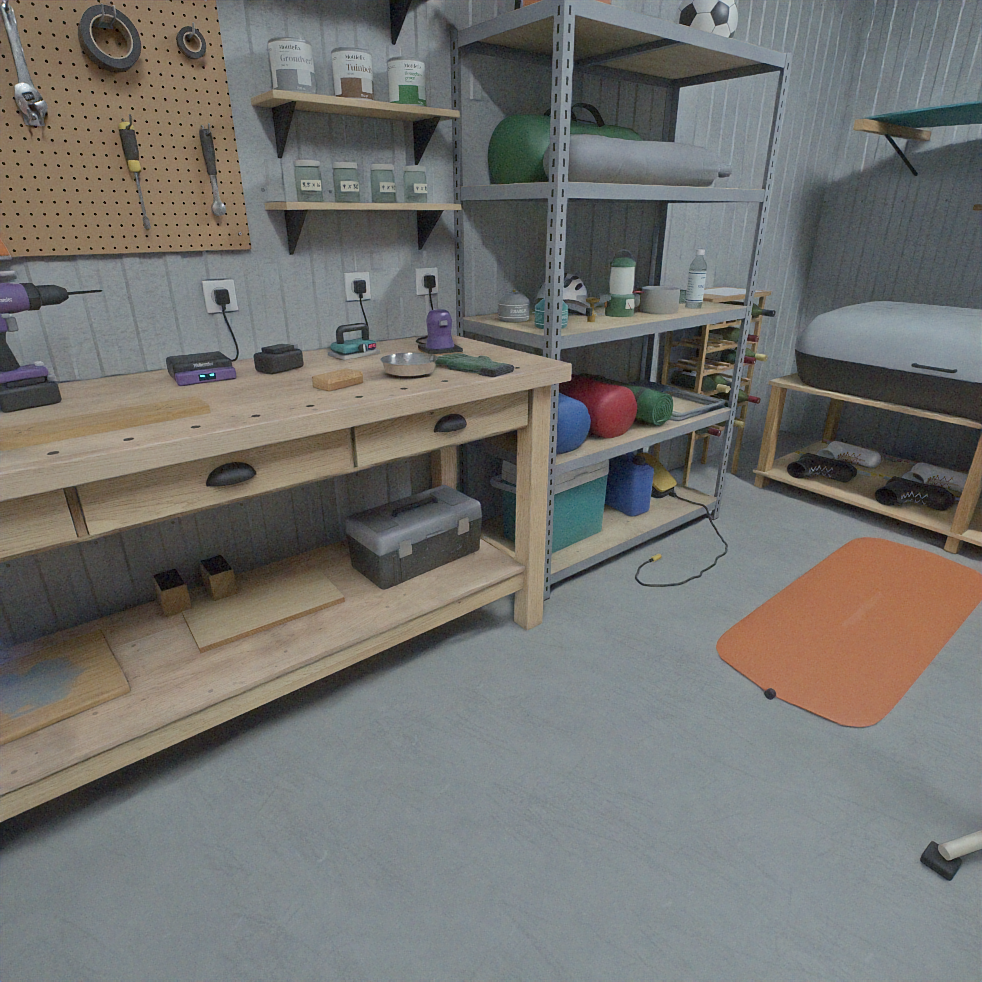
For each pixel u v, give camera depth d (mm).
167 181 1566
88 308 1561
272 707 1784
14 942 1209
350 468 1517
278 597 1826
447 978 1152
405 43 1843
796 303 3706
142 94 1481
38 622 1713
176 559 1899
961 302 3154
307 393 1482
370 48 1785
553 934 1223
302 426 1331
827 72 3179
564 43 1596
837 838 1410
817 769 1585
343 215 1881
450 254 2158
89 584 1764
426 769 1585
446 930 1229
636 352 2936
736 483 3264
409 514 1963
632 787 1536
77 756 1315
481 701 1806
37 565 1670
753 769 1585
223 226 1675
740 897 1289
